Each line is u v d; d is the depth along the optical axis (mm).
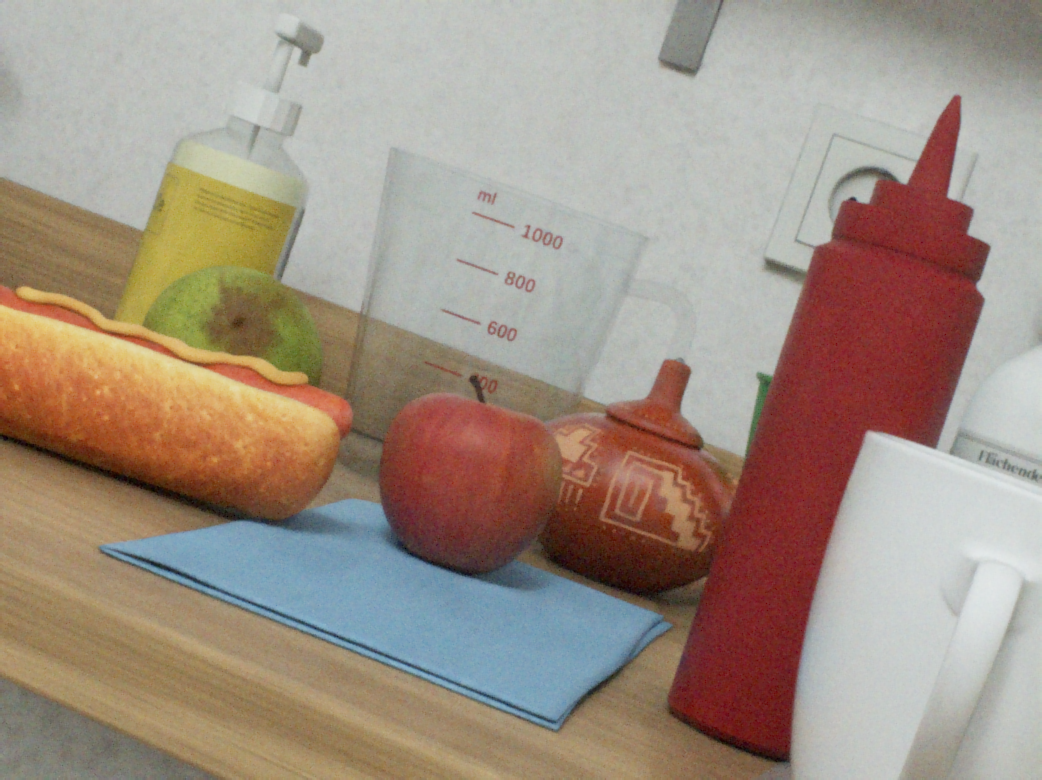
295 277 1226
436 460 789
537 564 930
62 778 615
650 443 930
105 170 1266
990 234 1109
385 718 553
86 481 740
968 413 1003
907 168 1112
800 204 1129
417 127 1208
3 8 1292
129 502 730
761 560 677
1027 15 1109
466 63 1201
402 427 803
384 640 631
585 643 749
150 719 563
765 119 1148
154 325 905
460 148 1199
